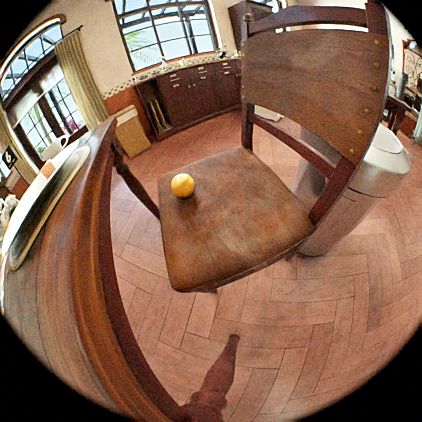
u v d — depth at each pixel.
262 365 0.294
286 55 0.226
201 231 0.371
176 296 0.621
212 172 0.529
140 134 1.655
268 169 0.486
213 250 0.328
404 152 0.158
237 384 0.227
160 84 1.445
